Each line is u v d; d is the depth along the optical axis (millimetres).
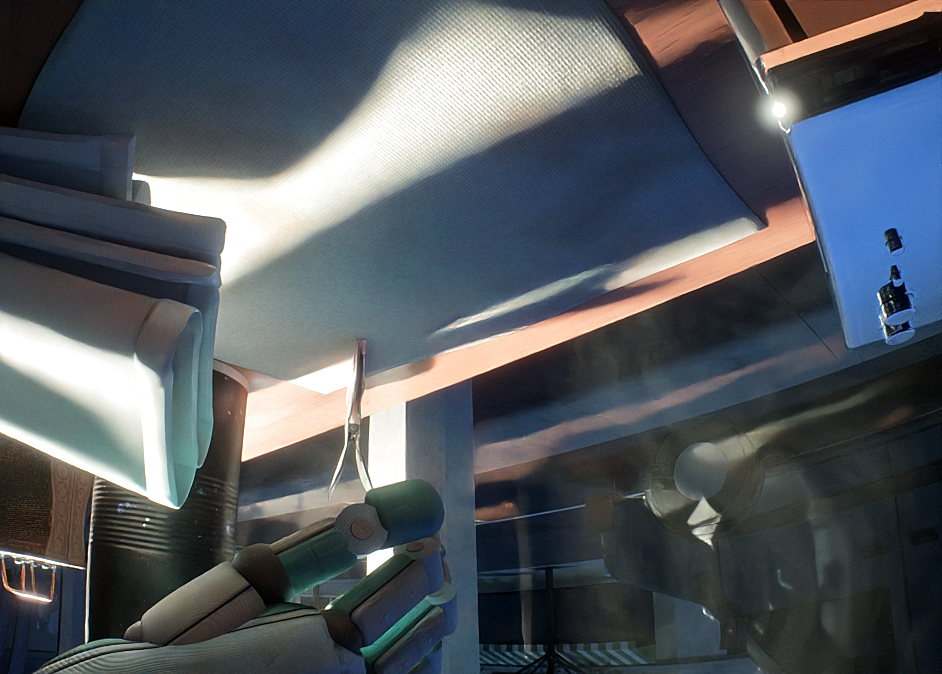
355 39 164
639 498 4450
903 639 2722
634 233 258
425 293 300
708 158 215
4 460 551
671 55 171
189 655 140
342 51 168
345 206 236
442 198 234
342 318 322
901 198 90
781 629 3311
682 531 4085
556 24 162
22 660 2336
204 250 183
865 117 73
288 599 170
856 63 69
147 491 211
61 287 163
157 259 177
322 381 402
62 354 171
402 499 192
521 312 321
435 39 166
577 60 174
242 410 388
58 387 187
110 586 285
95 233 175
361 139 203
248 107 185
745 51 83
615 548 4429
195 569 311
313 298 301
